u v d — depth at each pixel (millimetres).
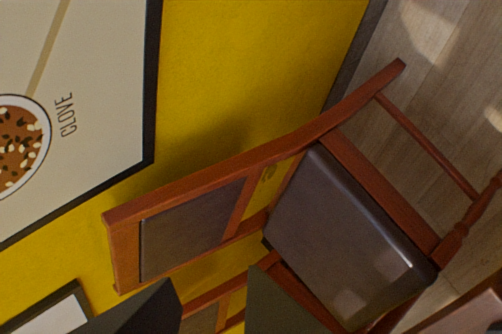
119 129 703
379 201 898
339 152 942
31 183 631
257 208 1652
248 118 1059
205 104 879
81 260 971
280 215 1121
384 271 907
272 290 75
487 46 945
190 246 1038
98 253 1009
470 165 1145
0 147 530
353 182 900
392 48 1172
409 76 1174
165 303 89
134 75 636
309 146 935
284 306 68
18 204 639
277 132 1250
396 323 1229
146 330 79
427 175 1285
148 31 584
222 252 1759
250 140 1161
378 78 1094
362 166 937
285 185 1125
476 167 1132
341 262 1013
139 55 612
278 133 1261
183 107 831
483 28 930
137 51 603
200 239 1038
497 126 1024
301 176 978
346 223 933
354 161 939
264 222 1244
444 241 871
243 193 972
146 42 598
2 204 609
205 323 1480
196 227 956
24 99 509
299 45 968
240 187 915
